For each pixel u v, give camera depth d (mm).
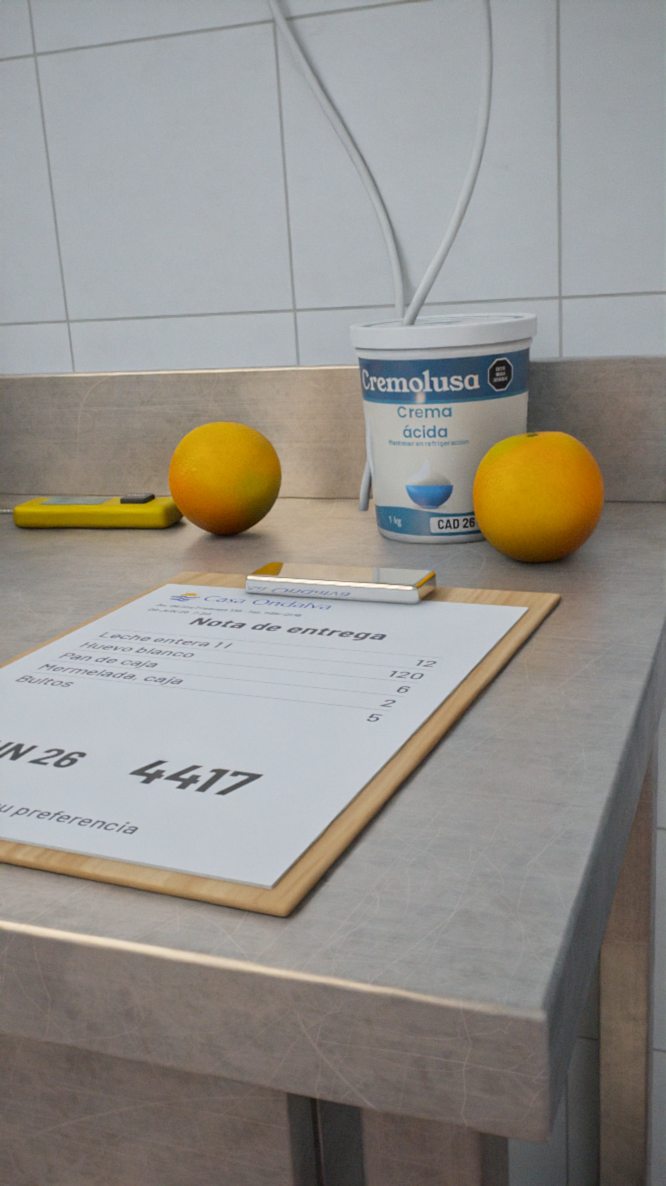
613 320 810
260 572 639
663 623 564
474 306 840
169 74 870
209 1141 358
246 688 498
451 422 711
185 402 920
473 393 706
